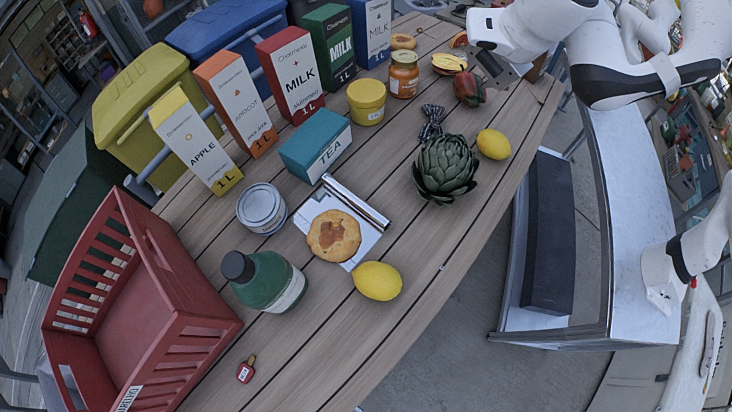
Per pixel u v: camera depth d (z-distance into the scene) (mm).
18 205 1830
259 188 458
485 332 1121
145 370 219
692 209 702
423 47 690
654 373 543
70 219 582
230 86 378
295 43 410
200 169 423
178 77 710
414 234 457
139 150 747
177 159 936
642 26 377
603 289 454
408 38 680
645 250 428
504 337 925
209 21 762
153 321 395
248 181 519
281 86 461
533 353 1049
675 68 118
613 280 424
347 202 470
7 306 1059
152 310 404
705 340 375
